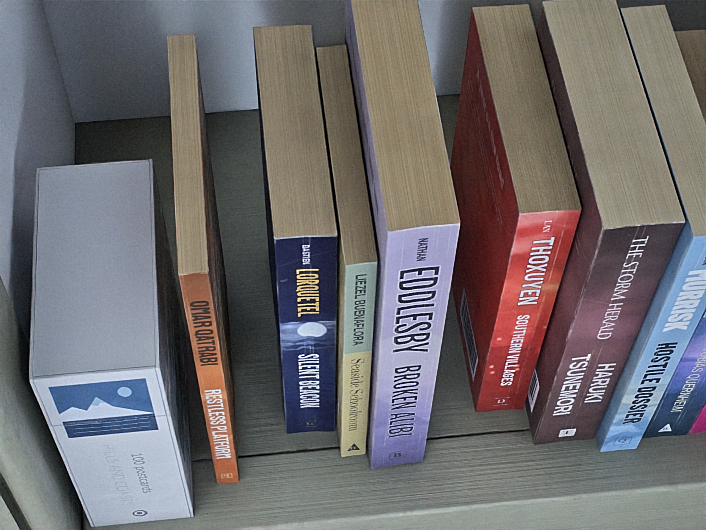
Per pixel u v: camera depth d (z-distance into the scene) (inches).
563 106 22.67
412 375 24.03
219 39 30.74
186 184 21.07
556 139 22.65
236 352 28.99
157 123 32.74
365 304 22.23
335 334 24.27
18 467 21.48
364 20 22.26
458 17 31.04
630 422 26.60
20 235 23.88
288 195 21.86
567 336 23.84
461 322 29.04
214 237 24.26
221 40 30.78
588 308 22.90
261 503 26.95
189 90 22.22
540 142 22.61
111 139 32.41
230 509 26.86
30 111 26.18
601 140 21.74
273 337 29.23
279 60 23.60
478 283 26.36
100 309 21.77
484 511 27.21
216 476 26.84
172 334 24.83
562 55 22.83
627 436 27.20
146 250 22.47
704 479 27.43
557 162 22.36
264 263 30.37
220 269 26.33
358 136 22.61
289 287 22.72
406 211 19.96
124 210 22.95
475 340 27.35
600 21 23.32
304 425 27.60
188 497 25.85
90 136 32.46
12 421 20.56
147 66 31.26
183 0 29.51
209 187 23.80
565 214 21.87
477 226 25.90
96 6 29.36
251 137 32.53
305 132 22.65
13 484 21.98
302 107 22.97
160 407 22.34
